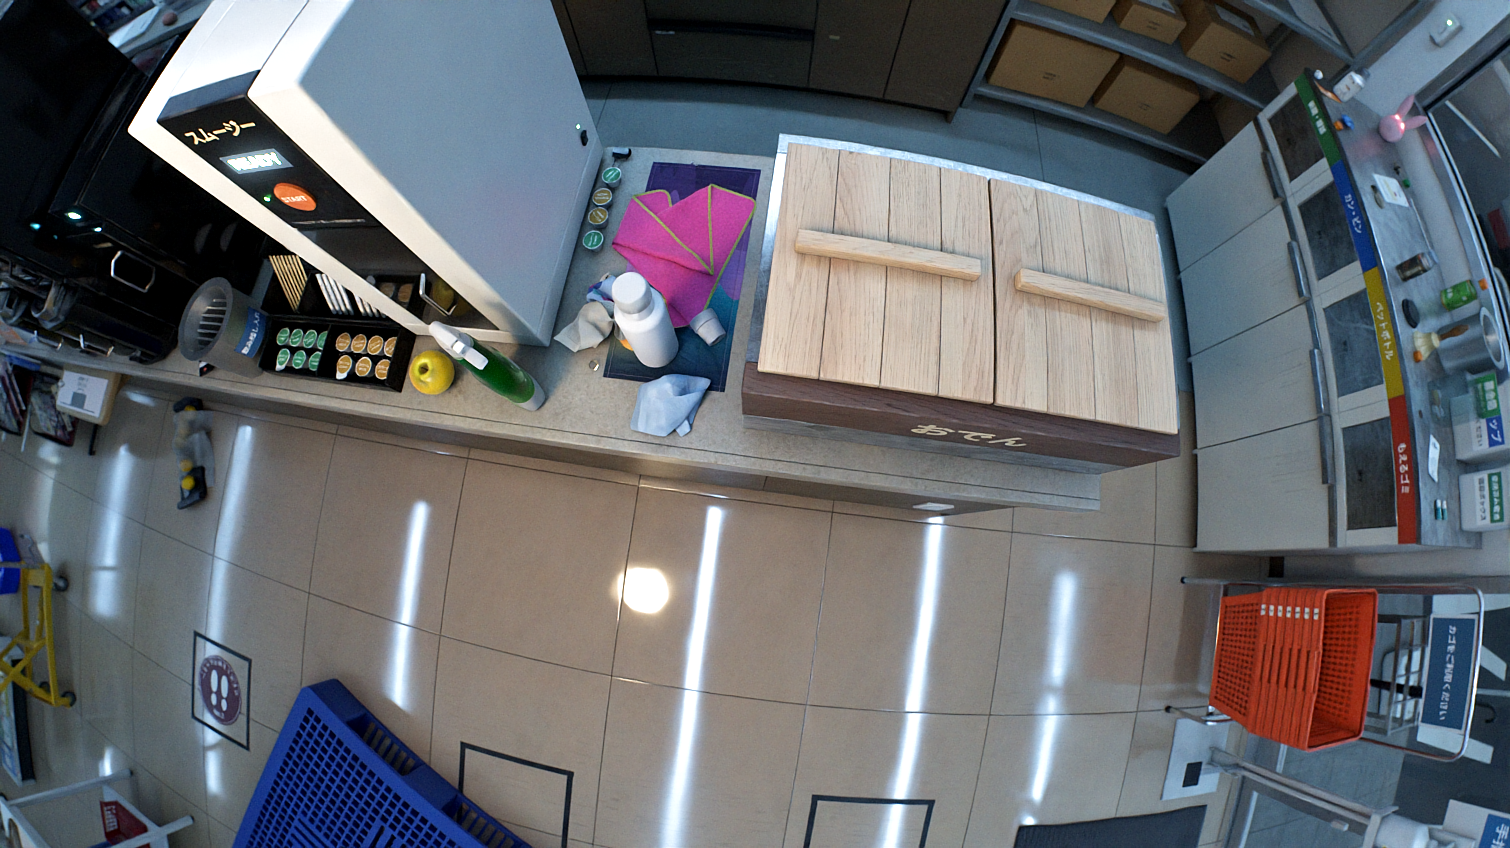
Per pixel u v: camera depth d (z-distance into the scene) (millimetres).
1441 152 772
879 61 1656
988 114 1930
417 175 450
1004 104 1945
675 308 892
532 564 1588
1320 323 1068
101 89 515
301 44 284
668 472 1372
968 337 633
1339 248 983
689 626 1552
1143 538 1585
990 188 682
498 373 715
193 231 727
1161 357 629
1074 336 634
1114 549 1580
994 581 1569
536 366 877
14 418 1194
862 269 651
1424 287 823
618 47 1722
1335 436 1004
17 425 1213
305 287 820
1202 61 1406
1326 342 1046
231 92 278
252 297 920
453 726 1479
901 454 844
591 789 1446
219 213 780
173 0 1196
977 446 738
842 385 634
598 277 908
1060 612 1544
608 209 936
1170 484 1621
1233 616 1303
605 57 1775
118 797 1169
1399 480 782
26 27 293
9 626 1444
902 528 1606
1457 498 705
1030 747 1456
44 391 1414
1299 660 985
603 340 885
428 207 481
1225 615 1340
